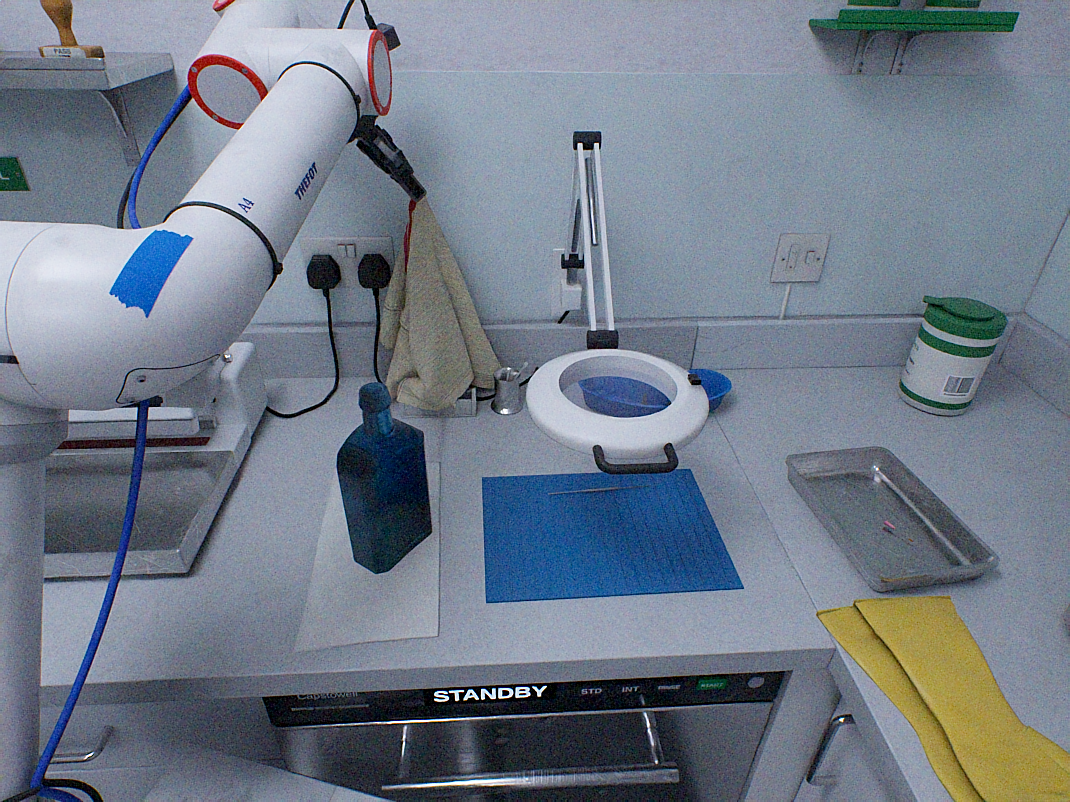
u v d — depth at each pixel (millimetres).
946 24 859
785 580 780
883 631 705
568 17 905
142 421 468
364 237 1045
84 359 374
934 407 1072
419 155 989
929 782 587
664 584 768
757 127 998
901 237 1110
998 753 593
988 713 625
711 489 916
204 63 637
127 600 741
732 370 1193
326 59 614
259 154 490
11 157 951
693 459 972
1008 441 1022
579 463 960
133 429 867
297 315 1116
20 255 368
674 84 958
